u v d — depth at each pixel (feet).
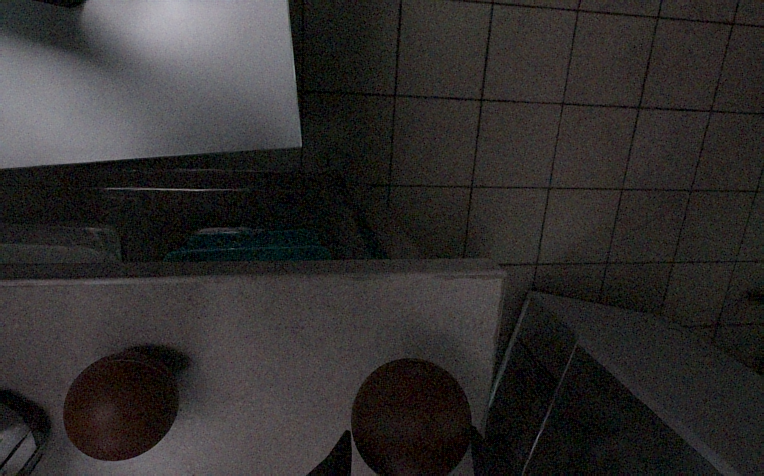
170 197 2.764
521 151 3.881
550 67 3.715
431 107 3.652
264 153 3.547
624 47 3.766
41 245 2.285
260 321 1.096
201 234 2.805
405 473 0.761
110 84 1.134
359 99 3.546
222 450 1.181
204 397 1.130
